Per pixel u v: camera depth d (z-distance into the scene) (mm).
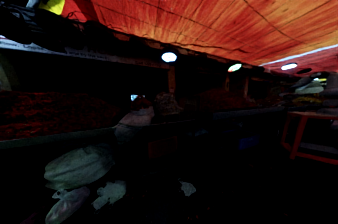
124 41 1350
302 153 1027
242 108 841
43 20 710
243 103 1041
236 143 1374
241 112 855
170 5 955
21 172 870
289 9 1001
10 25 715
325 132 1536
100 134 672
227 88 2945
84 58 1451
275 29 1312
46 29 792
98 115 790
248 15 1059
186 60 2146
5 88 1227
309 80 1043
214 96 1005
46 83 2921
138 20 1140
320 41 1537
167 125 710
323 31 1326
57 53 1330
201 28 1260
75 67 2662
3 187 624
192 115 783
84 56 1449
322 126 1573
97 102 937
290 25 1239
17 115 665
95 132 653
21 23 730
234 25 1193
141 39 996
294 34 1412
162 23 1163
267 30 1315
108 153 938
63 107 808
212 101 935
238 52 1913
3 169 872
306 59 2310
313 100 2173
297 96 1188
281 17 1096
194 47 1736
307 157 981
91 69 2844
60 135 578
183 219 549
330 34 1393
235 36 1443
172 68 2090
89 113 822
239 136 1397
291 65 2297
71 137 608
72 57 1397
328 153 924
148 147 786
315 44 1660
